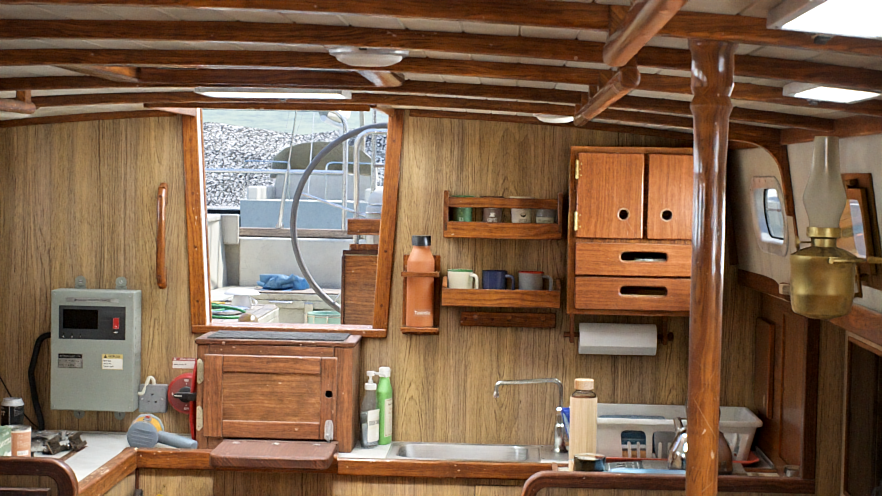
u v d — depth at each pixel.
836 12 1.474
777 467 4.608
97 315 4.948
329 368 4.771
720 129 1.949
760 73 2.173
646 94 3.299
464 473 4.646
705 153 1.951
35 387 5.039
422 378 5.021
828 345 3.919
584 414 4.491
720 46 1.935
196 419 4.812
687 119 4.065
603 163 4.740
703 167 1.954
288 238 8.046
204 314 5.027
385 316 5.005
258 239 8.042
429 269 4.917
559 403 4.888
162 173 5.025
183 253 5.033
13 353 5.067
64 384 4.963
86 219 5.041
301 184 7.174
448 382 5.018
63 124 5.031
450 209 4.996
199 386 4.806
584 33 2.076
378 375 5.026
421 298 4.911
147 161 5.026
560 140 4.974
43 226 5.047
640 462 4.413
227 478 4.693
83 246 5.044
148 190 5.029
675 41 2.075
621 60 1.688
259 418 4.791
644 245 4.746
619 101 3.394
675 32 1.715
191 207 5.014
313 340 4.797
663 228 4.741
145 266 5.040
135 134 5.024
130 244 5.039
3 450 4.292
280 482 4.687
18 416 4.941
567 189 4.951
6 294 5.060
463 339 5.011
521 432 5.016
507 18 1.721
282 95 3.961
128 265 5.042
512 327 5.004
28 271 5.054
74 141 5.032
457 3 1.721
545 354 5.003
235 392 4.791
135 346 4.970
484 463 4.644
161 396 5.024
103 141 5.028
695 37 1.720
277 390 4.786
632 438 4.849
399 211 5.002
